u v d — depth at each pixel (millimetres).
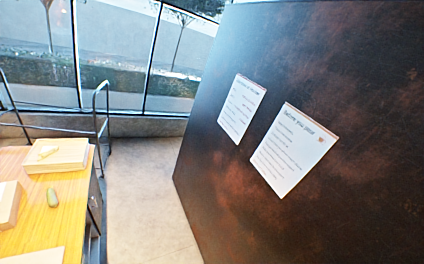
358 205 441
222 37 1169
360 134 447
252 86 906
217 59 1238
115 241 1327
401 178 350
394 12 347
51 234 584
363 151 438
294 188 667
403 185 345
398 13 340
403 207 341
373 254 388
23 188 684
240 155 1010
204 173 1425
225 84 1149
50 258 510
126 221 1533
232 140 1083
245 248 925
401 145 354
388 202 372
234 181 1056
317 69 572
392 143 372
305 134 626
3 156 767
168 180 2232
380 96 396
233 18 1041
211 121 1323
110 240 1317
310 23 577
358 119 452
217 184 1238
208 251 1352
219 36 1206
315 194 578
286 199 699
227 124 1126
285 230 688
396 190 358
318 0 533
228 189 1112
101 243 1265
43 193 710
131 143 2605
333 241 497
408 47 331
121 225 1477
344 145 492
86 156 995
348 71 472
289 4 653
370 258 393
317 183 574
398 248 339
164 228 1618
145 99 2489
